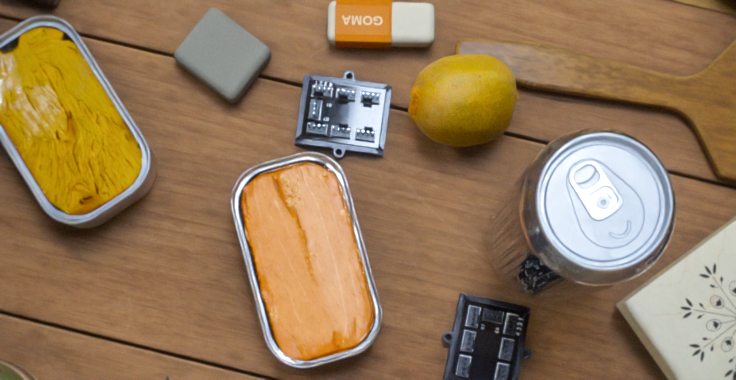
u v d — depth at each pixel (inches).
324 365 25.65
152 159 25.55
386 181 26.19
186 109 26.39
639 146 20.07
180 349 25.68
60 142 25.27
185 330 25.73
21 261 25.91
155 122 26.34
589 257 19.97
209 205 26.10
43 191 25.12
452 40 26.64
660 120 26.42
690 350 24.50
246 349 25.68
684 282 24.69
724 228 24.91
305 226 25.08
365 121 26.10
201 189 26.15
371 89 26.20
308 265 24.97
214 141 26.29
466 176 26.21
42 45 25.56
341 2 26.16
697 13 26.75
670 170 26.32
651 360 25.69
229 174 26.19
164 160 26.23
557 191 20.12
